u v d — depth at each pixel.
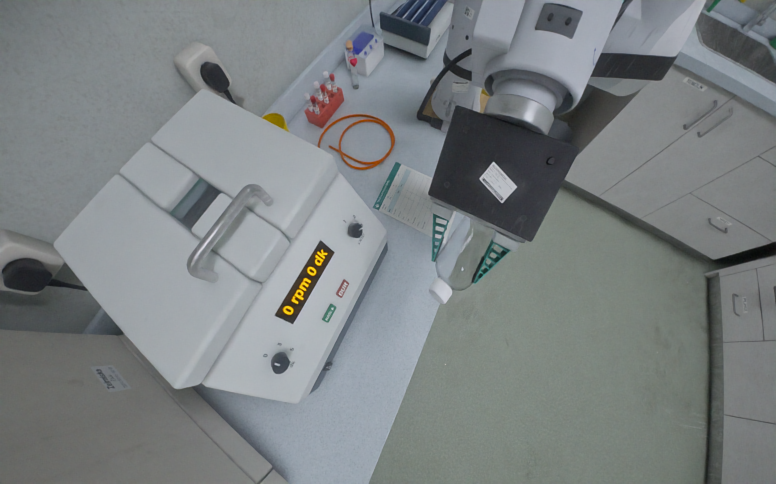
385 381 0.393
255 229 0.236
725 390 1.039
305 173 0.262
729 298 1.175
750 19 0.856
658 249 1.445
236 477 0.283
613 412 1.119
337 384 0.391
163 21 0.319
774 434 0.797
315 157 0.270
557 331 1.267
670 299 1.325
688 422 1.087
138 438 0.243
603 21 0.141
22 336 0.238
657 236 1.479
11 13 0.195
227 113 0.298
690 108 0.885
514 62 0.163
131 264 0.222
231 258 0.225
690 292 1.339
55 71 0.242
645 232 1.489
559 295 1.340
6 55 0.203
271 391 0.266
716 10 0.908
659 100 0.932
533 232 0.208
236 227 0.237
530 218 0.207
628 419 1.105
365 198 0.523
